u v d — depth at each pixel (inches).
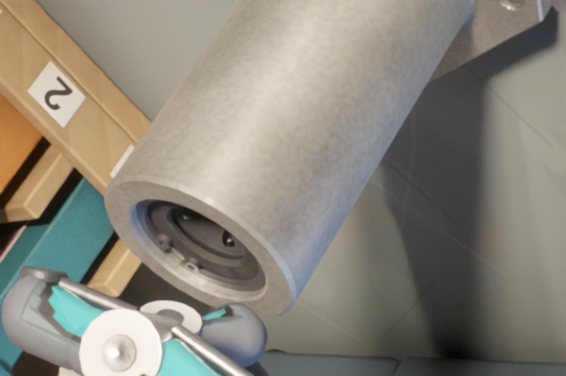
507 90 14.29
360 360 19.12
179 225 12.21
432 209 16.42
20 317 8.23
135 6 16.19
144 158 11.53
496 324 17.61
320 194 11.61
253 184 11.29
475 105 14.69
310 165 11.55
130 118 17.65
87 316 8.21
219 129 11.45
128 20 16.45
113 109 17.52
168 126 11.66
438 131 15.30
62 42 17.17
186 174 11.26
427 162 15.80
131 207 11.82
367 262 17.94
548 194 15.22
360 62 11.95
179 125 11.59
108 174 17.41
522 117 14.49
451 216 16.35
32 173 17.45
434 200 16.27
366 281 18.29
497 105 14.53
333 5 12.04
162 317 8.27
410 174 16.12
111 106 17.50
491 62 14.09
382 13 12.14
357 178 11.99
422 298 17.96
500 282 16.88
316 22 11.95
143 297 21.67
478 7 13.03
